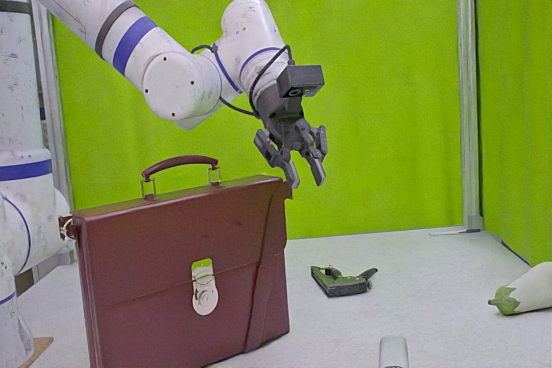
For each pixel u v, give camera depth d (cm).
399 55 180.7
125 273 94.7
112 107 184.4
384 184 186.4
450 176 185.5
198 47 112.6
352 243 177.6
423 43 180.1
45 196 125.1
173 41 100.9
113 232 93.0
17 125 120.6
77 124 185.7
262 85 104.7
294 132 103.1
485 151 174.5
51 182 127.6
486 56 168.9
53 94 179.5
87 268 93.0
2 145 119.8
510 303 114.5
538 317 114.6
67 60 183.0
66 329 130.4
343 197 186.5
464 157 179.9
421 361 101.4
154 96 97.7
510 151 154.3
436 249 164.0
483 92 172.6
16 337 111.6
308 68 97.6
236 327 108.3
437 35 179.4
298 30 180.1
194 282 101.7
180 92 96.8
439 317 118.8
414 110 183.5
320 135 104.5
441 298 128.6
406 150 184.6
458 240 170.7
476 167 179.6
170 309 100.0
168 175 187.4
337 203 186.9
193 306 102.0
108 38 98.7
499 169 167.0
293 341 113.9
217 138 184.8
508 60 151.8
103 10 98.5
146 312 97.4
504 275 139.1
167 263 99.0
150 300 97.7
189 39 181.9
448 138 183.8
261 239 110.2
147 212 96.2
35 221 121.7
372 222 188.6
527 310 116.3
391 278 144.0
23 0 121.1
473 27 174.1
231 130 184.4
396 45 180.2
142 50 98.1
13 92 119.7
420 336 111.1
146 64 98.0
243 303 108.8
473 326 113.3
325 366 102.8
